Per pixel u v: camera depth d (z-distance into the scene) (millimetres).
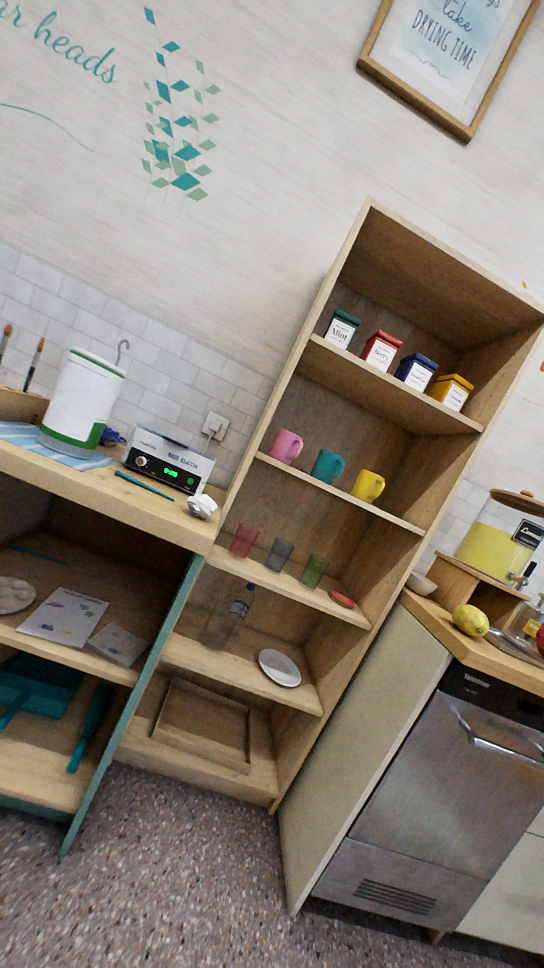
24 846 725
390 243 811
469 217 1065
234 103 966
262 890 841
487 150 1033
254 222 1026
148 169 980
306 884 803
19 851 714
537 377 1176
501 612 945
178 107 958
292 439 894
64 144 956
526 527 876
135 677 716
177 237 1019
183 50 935
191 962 676
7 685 871
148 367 1074
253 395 1113
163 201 999
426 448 1073
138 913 707
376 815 767
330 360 854
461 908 847
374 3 945
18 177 963
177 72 943
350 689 965
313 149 1001
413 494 1029
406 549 943
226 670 962
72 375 625
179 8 917
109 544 1160
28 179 965
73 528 1141
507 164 1044
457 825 789
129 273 1028
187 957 680
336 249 1055
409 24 951
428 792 765
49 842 748
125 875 753
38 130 946
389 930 882
